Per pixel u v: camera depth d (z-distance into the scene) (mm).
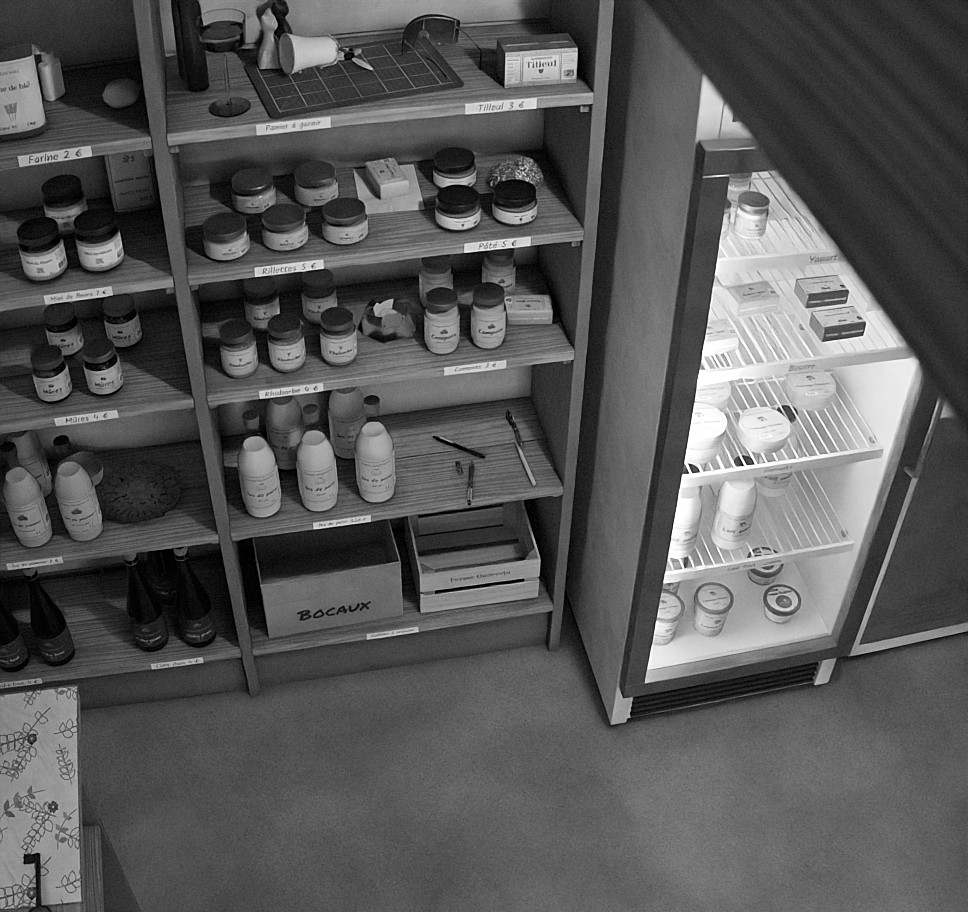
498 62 2263
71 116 2187
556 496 2968
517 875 2857
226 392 2546
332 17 2383
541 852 2902
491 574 3125
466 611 3193
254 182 2456
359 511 2863
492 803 3002
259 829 2939
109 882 2547
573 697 3235
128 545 2778
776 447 2642
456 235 2428
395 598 3131
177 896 2798
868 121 344
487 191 2548
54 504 2869
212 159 2541
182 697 3219
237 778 3044
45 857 1899
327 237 2397
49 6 2238
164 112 2131
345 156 2601
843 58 352
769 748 3112
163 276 2329
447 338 2603
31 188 2492
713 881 2838
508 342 2668
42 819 1951
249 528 2822
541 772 3068
